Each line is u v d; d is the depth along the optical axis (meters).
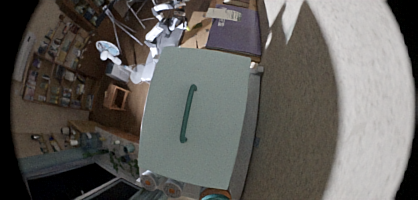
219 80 0.247
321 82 0.115
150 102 0.243
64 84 0.984
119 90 1.896
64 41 0.664
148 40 0.744
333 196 0.051
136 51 1.994
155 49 0.898
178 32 1.230
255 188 0.258
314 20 0.106
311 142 0.122
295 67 0.183
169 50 0.258
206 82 0.247
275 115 0.253
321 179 0.081
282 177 0.166
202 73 0.249
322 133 0.104
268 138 0.268
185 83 0.247
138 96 1.874
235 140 0.232
